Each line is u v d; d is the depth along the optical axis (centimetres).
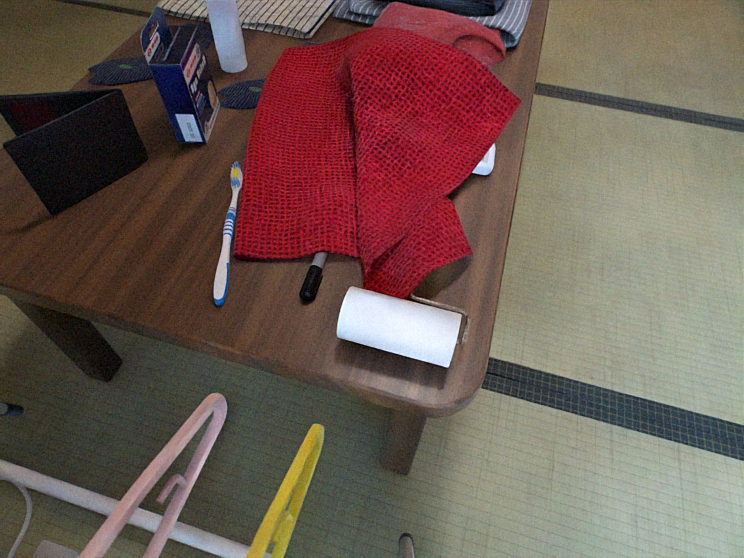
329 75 69.5
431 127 60.5
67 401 77.6
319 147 61.2
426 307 42.3
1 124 117.9
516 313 89.5
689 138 121.1
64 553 48.0
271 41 76.3
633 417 78.3
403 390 42.6
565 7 160.3
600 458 74.4
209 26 77.3
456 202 56.4
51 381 79.6
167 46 54.5
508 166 60.3
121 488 70.2
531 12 83.9
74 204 54.7
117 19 148.8
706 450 75.5
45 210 54.1
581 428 77.1
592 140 119.7
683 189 110.1
